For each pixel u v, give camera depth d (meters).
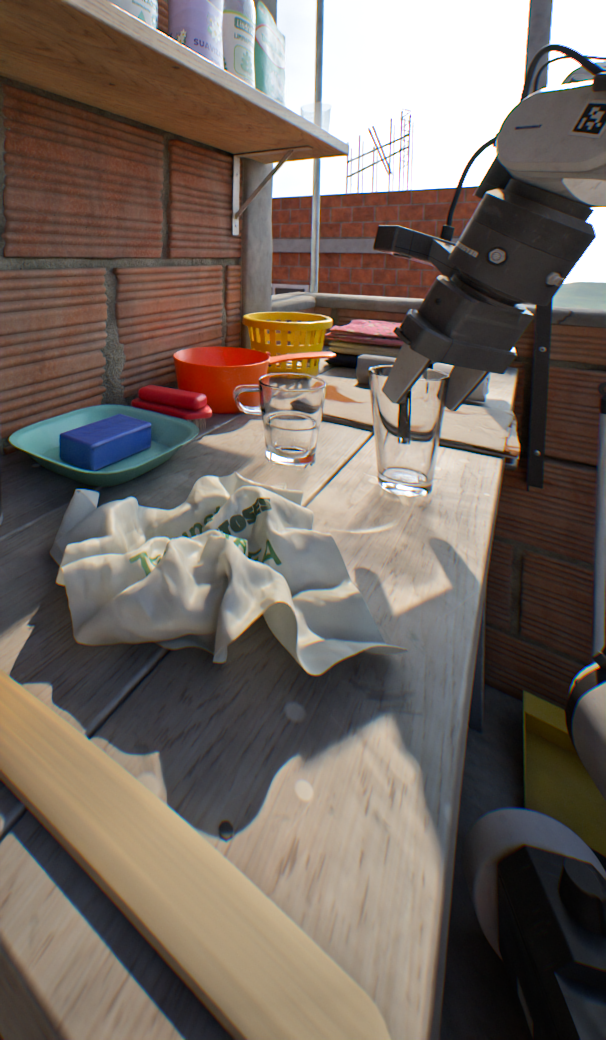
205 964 0.173
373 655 0.304
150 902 0.187
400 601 0.352
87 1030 0.166
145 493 0.507
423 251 0.500
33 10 0.416
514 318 0.433
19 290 0.616
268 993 0.168
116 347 0.754
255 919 0.183
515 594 1.185
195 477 0.545
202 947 0.176
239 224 1.050
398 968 0.180
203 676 0.287
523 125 0.384
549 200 0.386
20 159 0.605
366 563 0.395
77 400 0.701
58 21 0.436
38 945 0.183
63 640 0.312
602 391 0.998
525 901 0.694
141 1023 0.167
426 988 0.176
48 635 0.316
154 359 0.836
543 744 1.087
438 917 0.193
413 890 0.199
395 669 0.295
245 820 0.218
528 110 0.383
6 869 0.203
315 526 0.448
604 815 0.970
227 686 0.281
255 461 0.589
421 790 0.232
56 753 0.236
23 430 0.599
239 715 0.264
